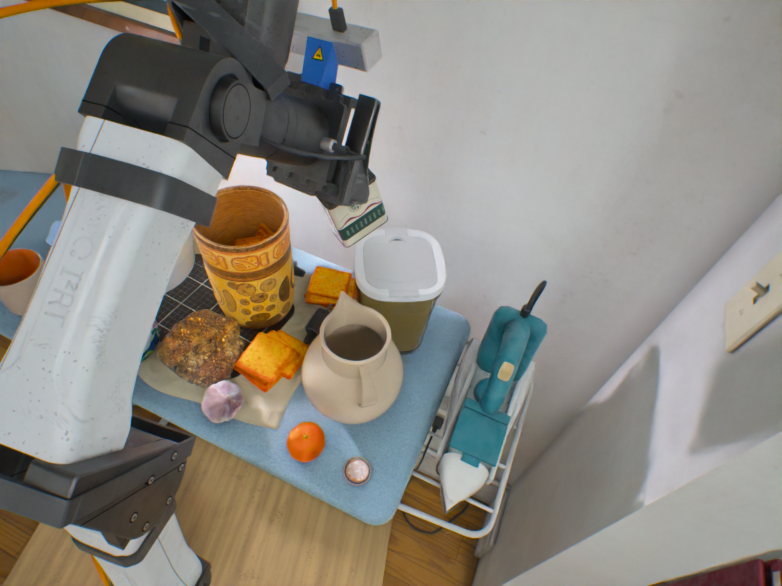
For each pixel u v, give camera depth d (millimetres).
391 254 689
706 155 547
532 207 693
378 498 638
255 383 719
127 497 284
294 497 679
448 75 608
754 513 482
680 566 630
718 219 593
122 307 263
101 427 263
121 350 273
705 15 461
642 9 478
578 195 649
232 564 621
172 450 320
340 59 411
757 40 458
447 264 848
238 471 694
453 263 840
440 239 813
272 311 750
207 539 636
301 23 416
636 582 727
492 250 782
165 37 730
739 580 890
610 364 853
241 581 610
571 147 607
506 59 565
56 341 248
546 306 819
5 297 719
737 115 507
